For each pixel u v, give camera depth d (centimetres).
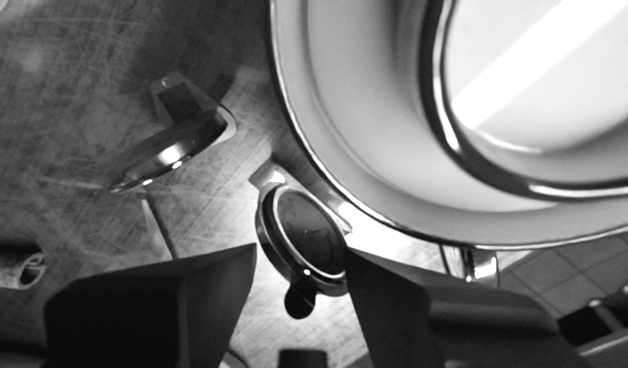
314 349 6.5
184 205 21.5
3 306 27.2
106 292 7.8
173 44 16.8
